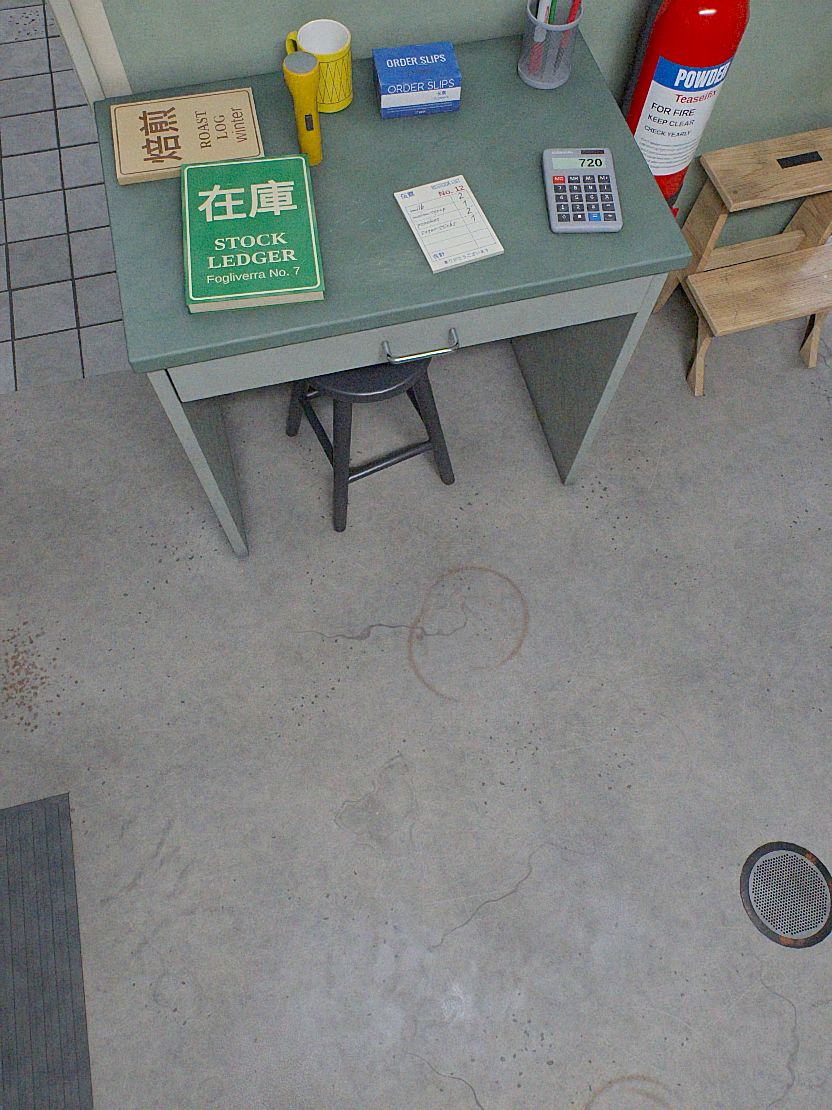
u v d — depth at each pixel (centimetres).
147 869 142.4
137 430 178.5
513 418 181.4
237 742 151.5
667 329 192.2
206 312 102.6
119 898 140.4
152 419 179.7
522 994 135.6
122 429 178.6
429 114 117.9
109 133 115.2
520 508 172.3
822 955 138.7
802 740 153.5
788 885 142.9
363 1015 133.9
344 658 158.4
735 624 162.6
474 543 168.9
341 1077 130.4
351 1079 130.3
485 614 162.6
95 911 139.6
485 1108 129.0
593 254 107.7
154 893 140.9
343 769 149.9
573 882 142.7
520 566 166.9
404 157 114.3
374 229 108.8
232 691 155.4
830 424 182.2
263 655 158.4
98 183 208.4
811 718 155.2
